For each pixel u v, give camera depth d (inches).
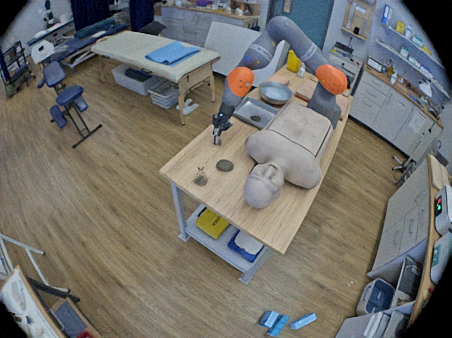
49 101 118.19
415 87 85.79
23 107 116.49
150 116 107.31
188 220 67.00
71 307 46.08
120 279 61.79
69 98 75.88
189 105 113.21
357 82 115.74
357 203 82.10
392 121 94.68
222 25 112.43
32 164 86.47
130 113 108.59
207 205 40.66
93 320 51.52
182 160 46.07
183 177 43.61
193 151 47.62
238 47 113.22
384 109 94.59
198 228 65.61
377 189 86.70
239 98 43.21
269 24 39.22
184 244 71.01
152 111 109.67
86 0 147.87
